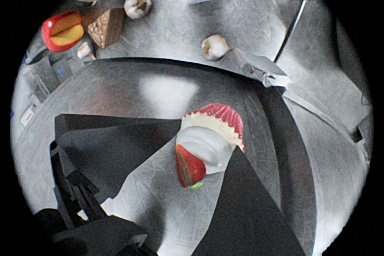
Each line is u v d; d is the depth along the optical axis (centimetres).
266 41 15.7
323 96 20.6
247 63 12.8
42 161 7.3
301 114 16.6
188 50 21.9
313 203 6.2
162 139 7.4
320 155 10.5
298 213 7.7
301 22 9.3
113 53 23.1
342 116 20.5
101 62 30.8
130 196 9.9
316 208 5.3
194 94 22.2
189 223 9.1
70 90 19.3
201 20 15.6
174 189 11.4
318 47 11.2
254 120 20.0
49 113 13.3
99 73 25.1
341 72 10.6
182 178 7.4
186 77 26.2
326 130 16.2
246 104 22.8
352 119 17.1
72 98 17.5
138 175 11.6
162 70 27.4
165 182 11.7
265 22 12.4
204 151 7.1
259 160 14.8
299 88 21.6
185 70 28.7
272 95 22.2
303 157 10.9
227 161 7.5
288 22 10.1
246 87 27.9
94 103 17.4
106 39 15.0
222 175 13.1
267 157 15.3
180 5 13.2
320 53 12.0
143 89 21.4
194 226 9.0
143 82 23.0
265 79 12.8
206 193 11.5
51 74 40.4
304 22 8.8
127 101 18.7
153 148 7.0
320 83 18.2
